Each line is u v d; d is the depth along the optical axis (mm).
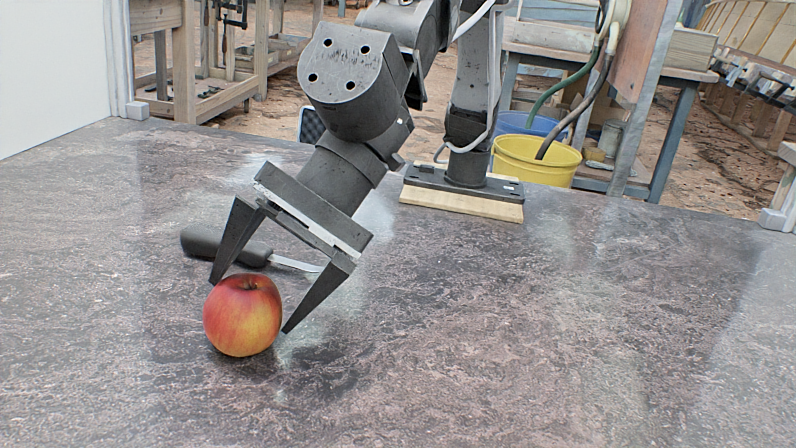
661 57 1438
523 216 851
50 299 529
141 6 2041
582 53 2351
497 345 553
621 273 723
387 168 472
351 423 439
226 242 456
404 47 437
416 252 705
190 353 488
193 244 619
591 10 4418
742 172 3837
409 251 706
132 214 702
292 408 445
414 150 3400
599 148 2867
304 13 9127
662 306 660
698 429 479
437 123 4014
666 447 456
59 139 900
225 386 457
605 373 534
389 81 404
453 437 439
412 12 468
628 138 1532
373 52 387
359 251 439
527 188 962
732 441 471
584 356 554
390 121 428
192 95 2508
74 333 491
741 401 520
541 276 690
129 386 444
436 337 552
